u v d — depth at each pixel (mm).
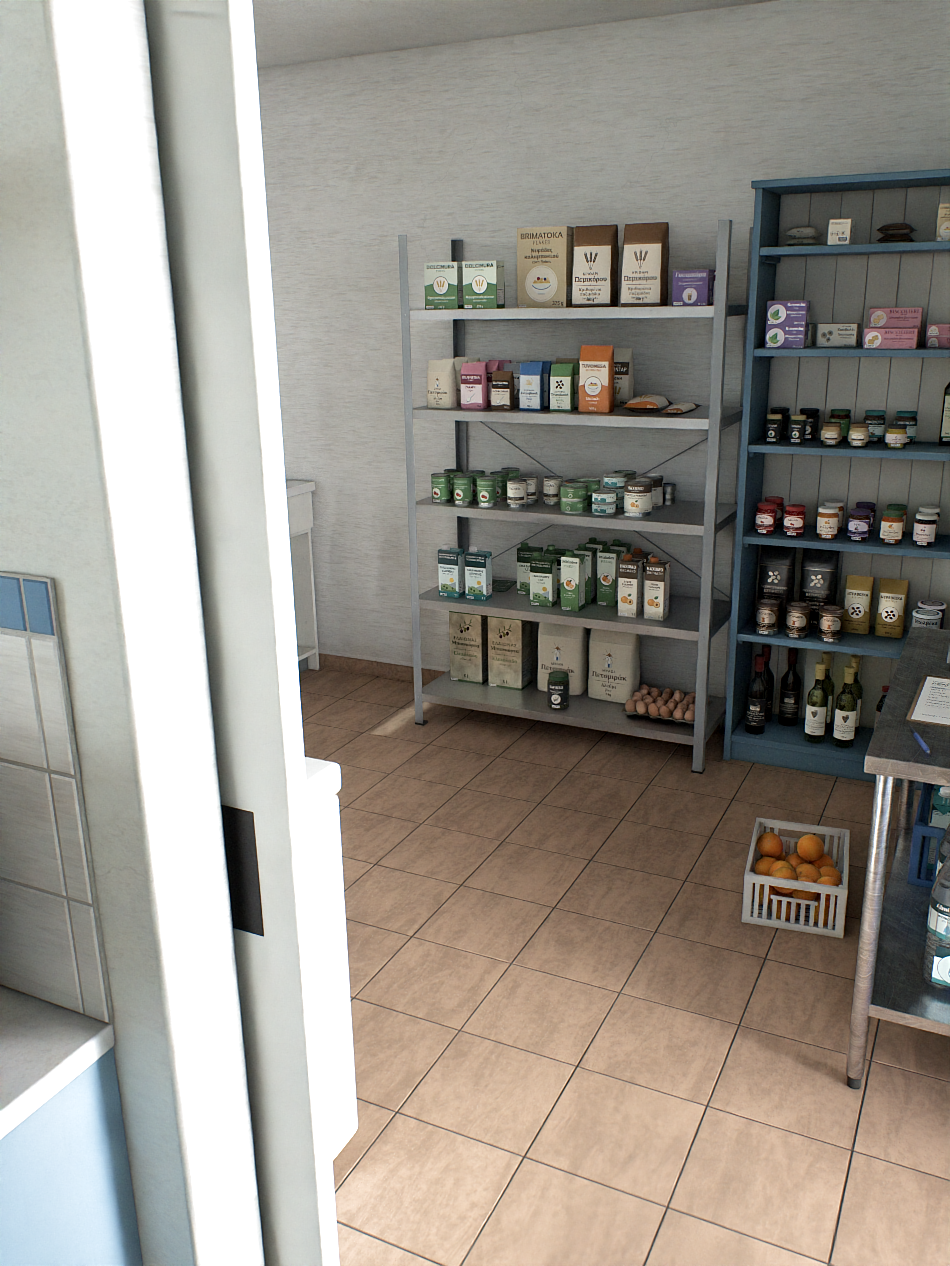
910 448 3553
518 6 3575
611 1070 2439
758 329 3638
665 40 3741
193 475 1110
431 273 3951
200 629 1132
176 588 1091
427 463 4612
